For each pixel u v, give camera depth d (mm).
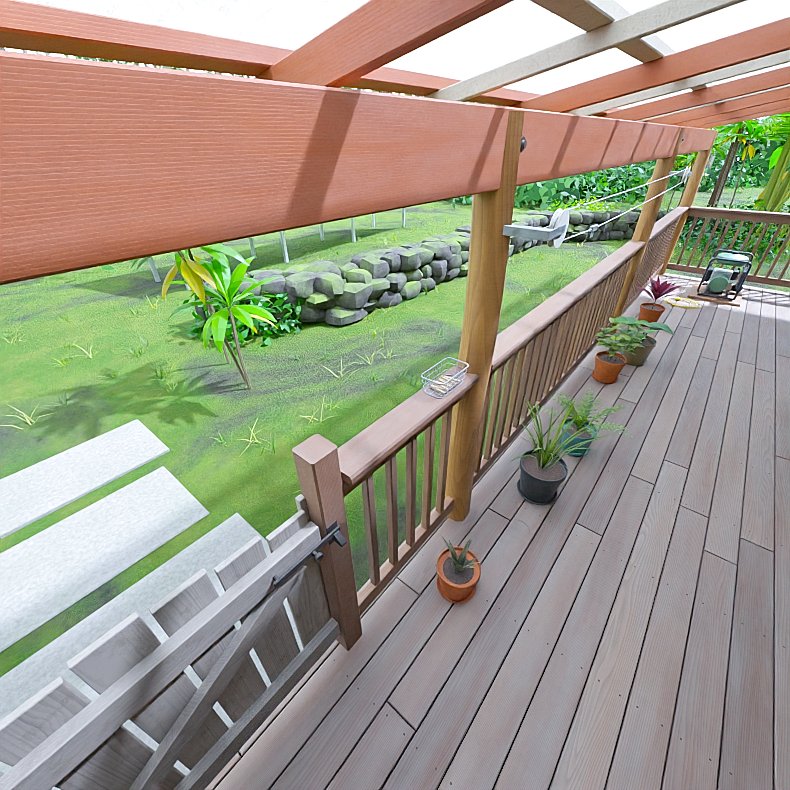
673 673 1499
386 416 1330
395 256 4766
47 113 410
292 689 1463
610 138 1837
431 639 1606
